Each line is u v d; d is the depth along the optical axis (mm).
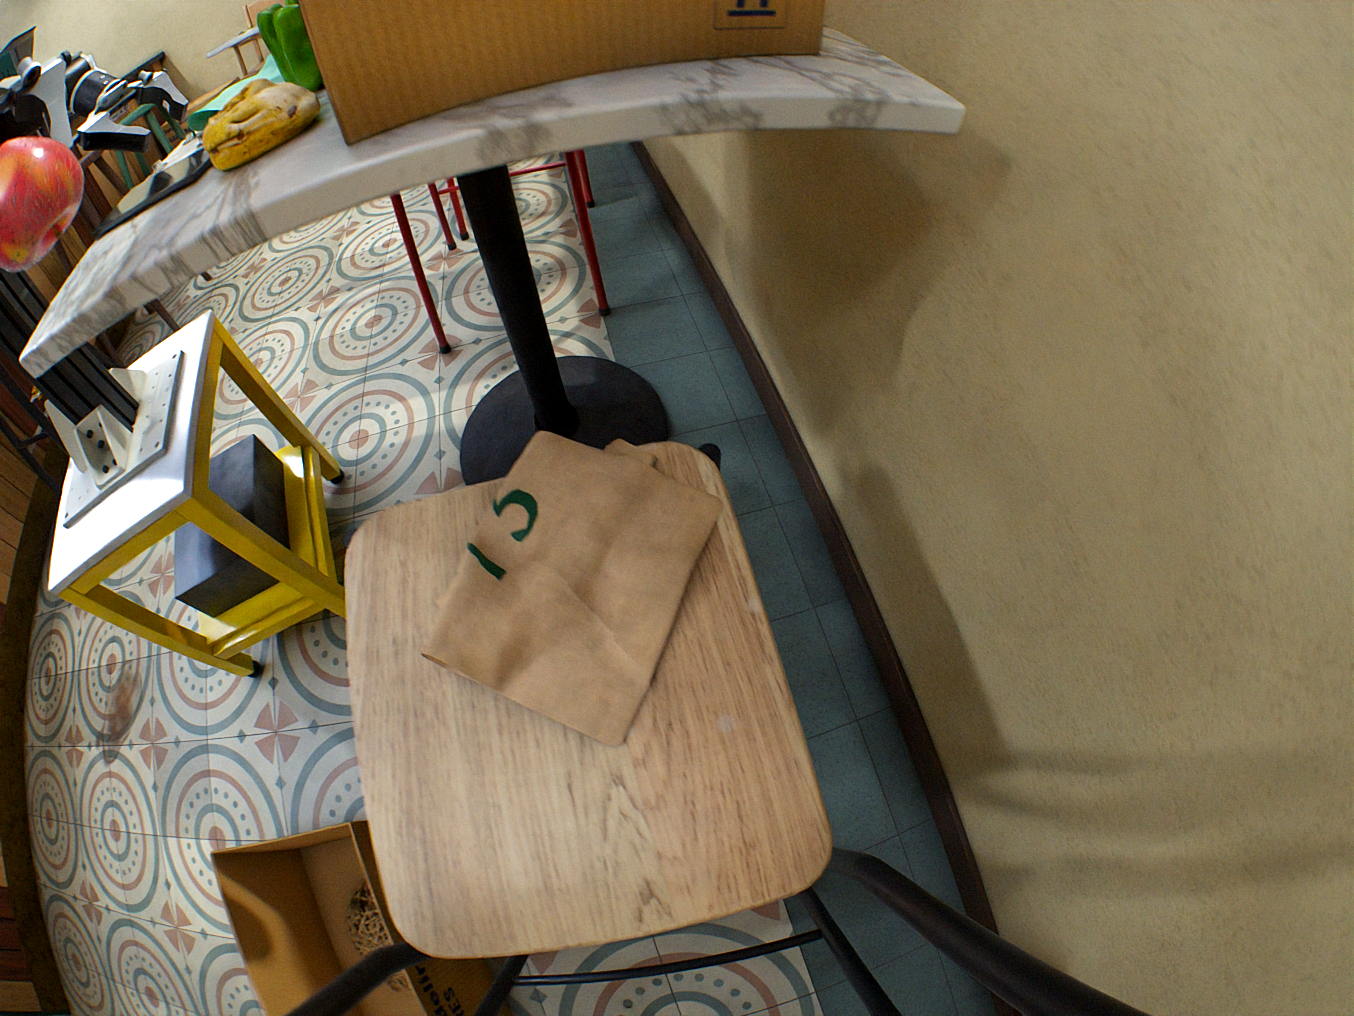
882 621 767
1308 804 139
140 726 648
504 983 392
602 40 238
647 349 1137
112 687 674
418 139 216
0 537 614
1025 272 350
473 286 1256
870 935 587
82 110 203
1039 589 422
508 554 394
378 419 1039
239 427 1031
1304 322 145
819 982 551
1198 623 251
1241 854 185
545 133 230
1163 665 284
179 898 487
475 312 1204
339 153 219
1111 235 260
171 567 836
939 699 640
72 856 430
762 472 984
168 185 232
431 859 288
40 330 171
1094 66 209
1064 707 401
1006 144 316
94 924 360
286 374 1115
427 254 1342
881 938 583
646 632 375
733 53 274
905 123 269
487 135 221
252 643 671
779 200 743
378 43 183
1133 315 265
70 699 629
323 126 251
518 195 1493
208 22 1142
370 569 397
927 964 553
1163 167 200
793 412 941
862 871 281
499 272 630
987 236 377
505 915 273
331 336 1179
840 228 604
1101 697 352
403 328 1182
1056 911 399
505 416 1004
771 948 440
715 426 1035
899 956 566
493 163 236
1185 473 252
